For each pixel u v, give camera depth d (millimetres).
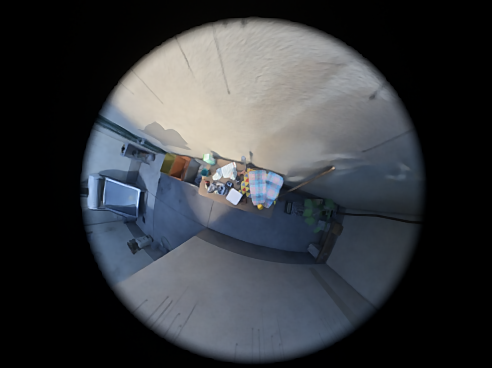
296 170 653
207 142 600
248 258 1115
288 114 222
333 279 657
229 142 539
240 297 456
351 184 436
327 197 1059
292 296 501
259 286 633
